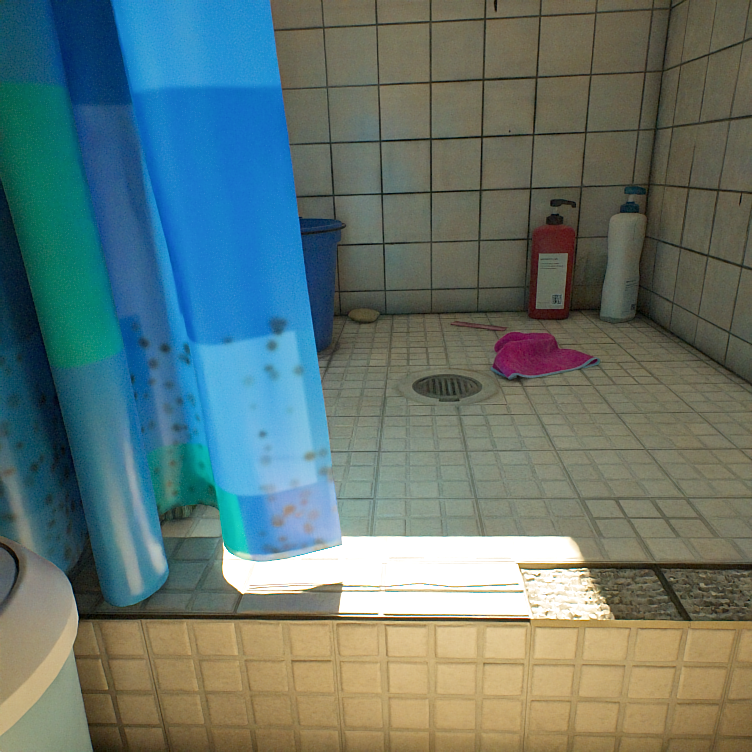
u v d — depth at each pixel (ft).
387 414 2.859
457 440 2.561
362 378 3.347
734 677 1.463
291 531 1.527
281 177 1.259
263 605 1.490
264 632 1.486
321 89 4.195
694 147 3.621
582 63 4.056
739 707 1.494
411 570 1.596
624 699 1.509
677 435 2.540
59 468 1.514
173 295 1.584
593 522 1.962
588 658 1.462
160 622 1.497
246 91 1.188
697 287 3.602
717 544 1.656
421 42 4.063
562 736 1.563
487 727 1.564
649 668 1.464
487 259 4.557
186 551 1.709
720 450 2.393
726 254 3.269
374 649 1.490
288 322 1.359
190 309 1.306
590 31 3.989
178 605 1.500
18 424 1.354
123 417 1.299
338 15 4.031
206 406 1.407
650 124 4.169
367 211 4.477
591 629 1.430
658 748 1.556
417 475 2.288
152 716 1.608
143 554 1.408
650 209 4.288
